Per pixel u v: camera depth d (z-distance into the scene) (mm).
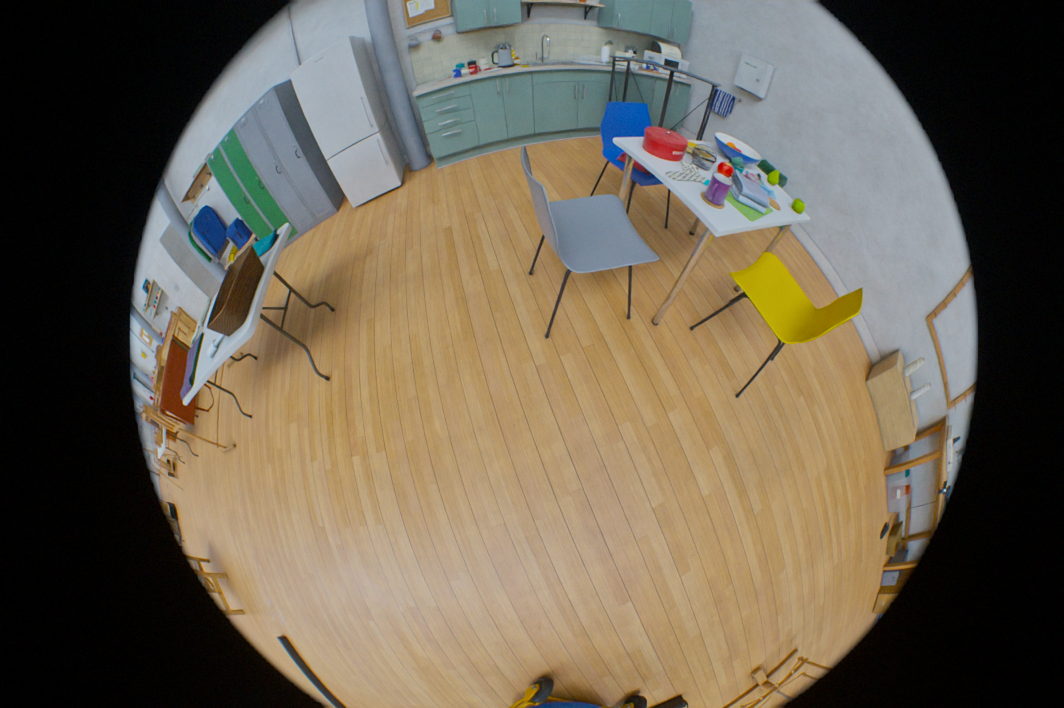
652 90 1948
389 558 816
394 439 1091
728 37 1006
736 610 627
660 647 594
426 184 2056
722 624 599
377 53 921
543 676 535
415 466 1040
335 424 1100
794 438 1034
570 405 1179
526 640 663
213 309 431
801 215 791
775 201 796
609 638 660
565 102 1952
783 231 951
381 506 936
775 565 711
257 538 604
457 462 1060
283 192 1386
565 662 590
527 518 958
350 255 1675
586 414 1160
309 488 912
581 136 2435
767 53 792
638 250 977
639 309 1402
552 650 633
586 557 875
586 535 922
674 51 1566
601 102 2029
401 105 1527
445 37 1193
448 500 980
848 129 599
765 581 676
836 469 887
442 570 823
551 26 1382
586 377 1237
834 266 1475
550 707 336
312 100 806
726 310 1406
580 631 690
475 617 715
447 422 1140
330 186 1846
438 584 785
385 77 1188
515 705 360
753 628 517
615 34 1542
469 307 1414
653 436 1107
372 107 1261
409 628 625
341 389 1192
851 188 929
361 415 1134
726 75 1468
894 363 790
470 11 900
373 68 1143
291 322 1408
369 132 1411
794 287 927
